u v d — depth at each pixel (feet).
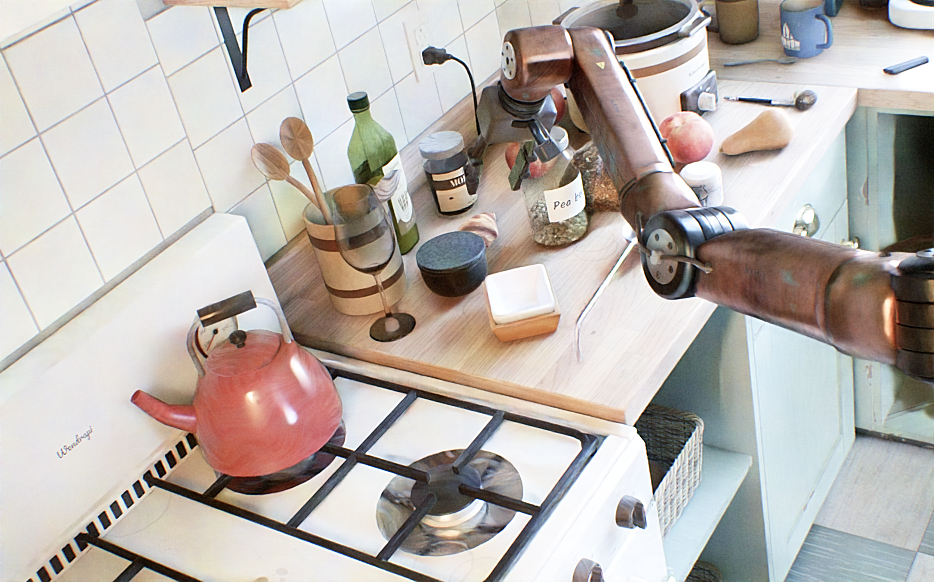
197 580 4.373
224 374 4.714
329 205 5.750
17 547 4.555
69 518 4.739
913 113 6.644
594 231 5.926
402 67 6.496
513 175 5.645
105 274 5.017
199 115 5.319
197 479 5.050
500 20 7.233
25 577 4.551
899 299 3.212
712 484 6.288
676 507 6.039
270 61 5.641
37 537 4.624
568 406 4.891
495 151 6.918
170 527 4.821
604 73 4.774
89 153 4.852
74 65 4.727
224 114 5.445
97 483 4.834
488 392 5.088
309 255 6.015
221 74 5.392
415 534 4.494
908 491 8.019
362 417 5.183
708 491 6.250
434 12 6.662
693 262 4.088
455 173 6.171
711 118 6.714
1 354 4.651
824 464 7.595
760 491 6.534
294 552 4.550
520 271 5.463
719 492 6.228
